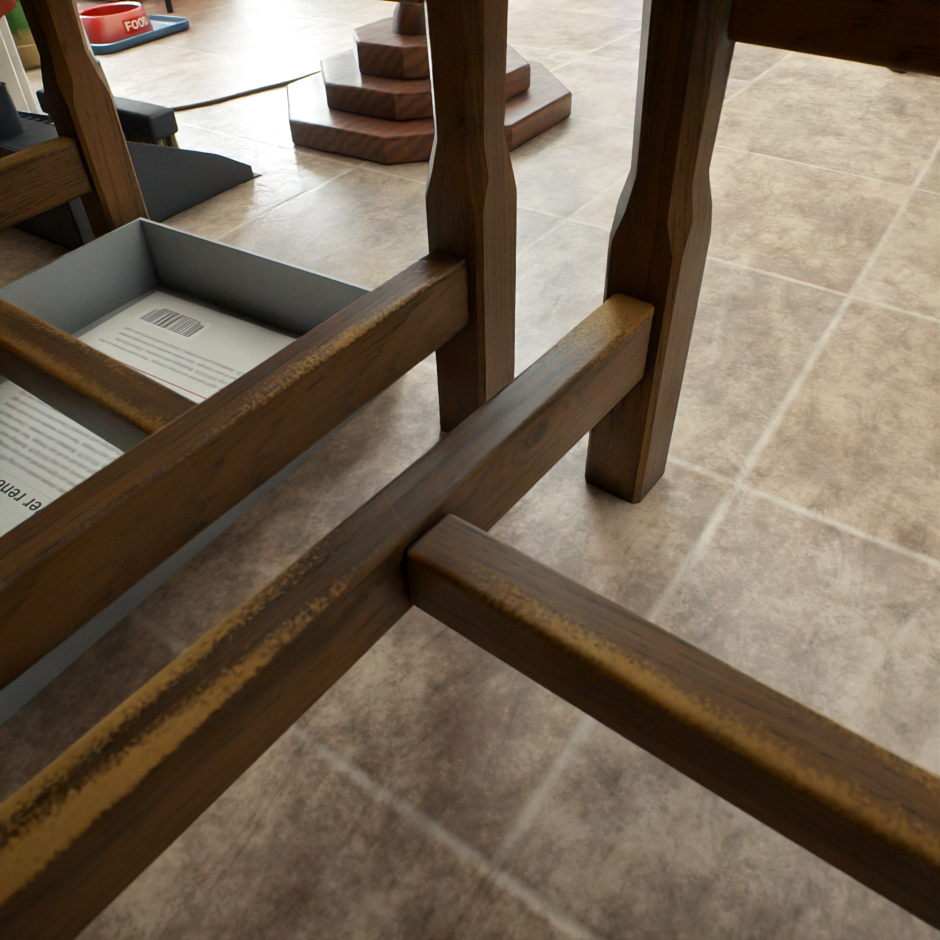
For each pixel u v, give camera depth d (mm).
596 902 277
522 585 237
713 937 267
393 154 799
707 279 610
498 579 239
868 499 425
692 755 210
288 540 416
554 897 279
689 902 276
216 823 303
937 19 227
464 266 383
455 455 274
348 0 1455
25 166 519
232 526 425
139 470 274
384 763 320
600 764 317
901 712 329
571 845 293
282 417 316
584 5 1360
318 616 227
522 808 305
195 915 277
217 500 303
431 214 382
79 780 188
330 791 312
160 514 281
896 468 443
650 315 344
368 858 292
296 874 288
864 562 392
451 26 317
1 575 239
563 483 442
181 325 566
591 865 287
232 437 296
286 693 229
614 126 878
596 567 395
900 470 441
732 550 401
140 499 270
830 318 564
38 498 433
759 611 372
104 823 186
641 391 378
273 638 219
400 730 331
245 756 225
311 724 335
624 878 283
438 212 378
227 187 771
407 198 742
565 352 320
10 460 459
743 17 262
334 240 680
